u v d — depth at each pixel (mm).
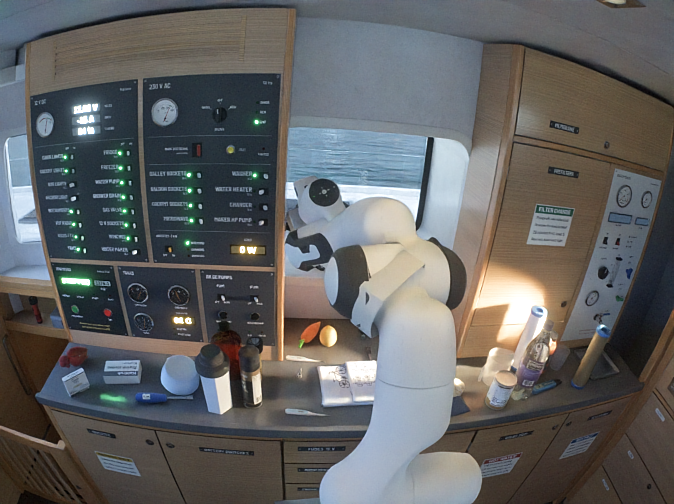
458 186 1413
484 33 972
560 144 1057
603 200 1151
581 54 866
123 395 1068
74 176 972
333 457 1127
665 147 1072
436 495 497
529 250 1209
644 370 1208
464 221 1359
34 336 1739
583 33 630
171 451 1081
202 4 824
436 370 486
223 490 1194
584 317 1370
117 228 1058
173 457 1096
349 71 1163
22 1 421
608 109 1007
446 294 583
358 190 2828
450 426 1090
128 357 1225
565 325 1378
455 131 1264
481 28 908
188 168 1006
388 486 486
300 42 1109
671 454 952
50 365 1887
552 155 1070
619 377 1257
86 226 1043
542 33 768
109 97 890
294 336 1441
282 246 1130
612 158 1083
